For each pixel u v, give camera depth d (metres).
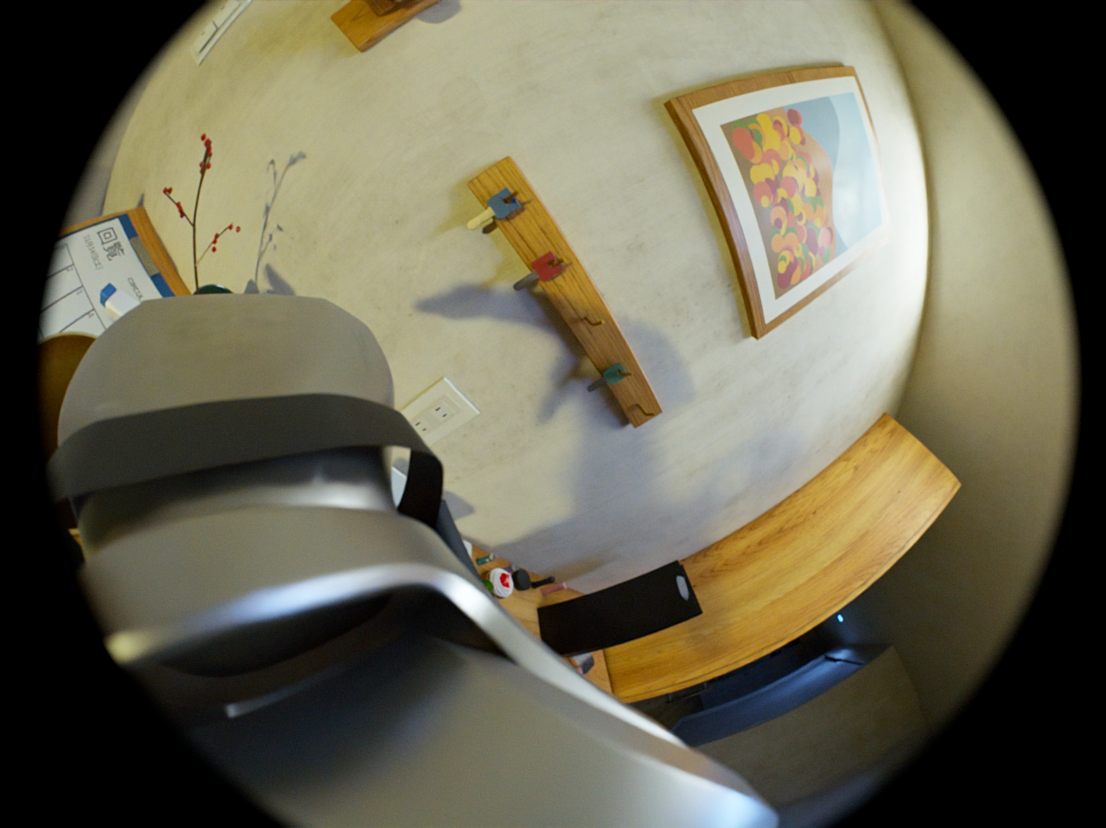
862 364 0.461
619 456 0.463
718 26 0.139
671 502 0.570
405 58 0.147
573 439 0.428
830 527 0.555
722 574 0.673
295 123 0.151
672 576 0.503
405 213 0.241
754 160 0.229
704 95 0.189
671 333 0.357
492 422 0.392
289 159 0.172
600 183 0.254
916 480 0.421
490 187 0.233
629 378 0.368
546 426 0.408
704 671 0.484
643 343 0.360
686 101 0.194
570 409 0.398
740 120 0.203
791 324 0.375
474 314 0.311
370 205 0.228
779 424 0.500
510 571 0.554
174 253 0.157
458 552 0.052
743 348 0.386
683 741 1.209
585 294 0.303
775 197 0.254
